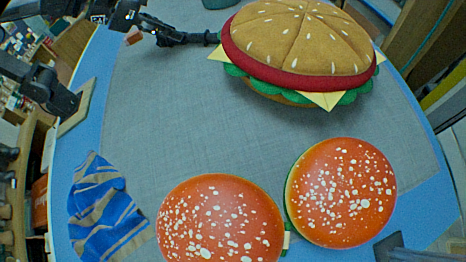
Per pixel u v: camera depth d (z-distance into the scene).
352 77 0.203
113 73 0.358
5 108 1.017
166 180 0.269
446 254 0.107
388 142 0.264
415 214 0.228
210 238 0.159
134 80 0.337
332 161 0.176
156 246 0.243
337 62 0.190
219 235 0.160
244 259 0.157
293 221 0.188
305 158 0.192
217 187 0.179
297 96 0.222
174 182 0.267
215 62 0.328
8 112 1.142
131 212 0.256
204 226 0.163
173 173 0.271
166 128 0.293
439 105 0.489
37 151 0.859
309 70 0.198
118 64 0.366
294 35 0.197
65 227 0.257
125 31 0.235
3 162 0.452
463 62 0.275
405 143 0.261
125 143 0.293
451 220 0.213
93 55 0.414
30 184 0.739
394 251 0.197
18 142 0.540
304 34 0.194
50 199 0.281
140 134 0.295
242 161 0.269
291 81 0.209
